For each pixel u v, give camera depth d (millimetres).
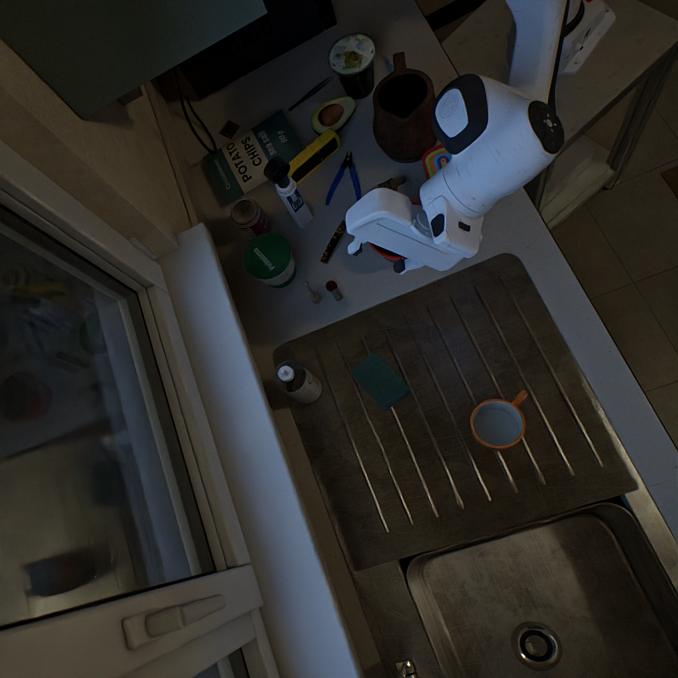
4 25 795
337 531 1202
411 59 1385
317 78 1465
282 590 989
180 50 911
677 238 1891
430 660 1091
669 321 1847
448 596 1243
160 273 1156
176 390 1036
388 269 1291
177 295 1193
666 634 1097
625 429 1066
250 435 1071
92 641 539
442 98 882
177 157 1468
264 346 1354
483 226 1238
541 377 1132
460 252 880
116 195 1011
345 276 1323
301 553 992
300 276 1362
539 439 1109
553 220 1909
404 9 1422
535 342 1146
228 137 1516
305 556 988
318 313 1326
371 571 1162
